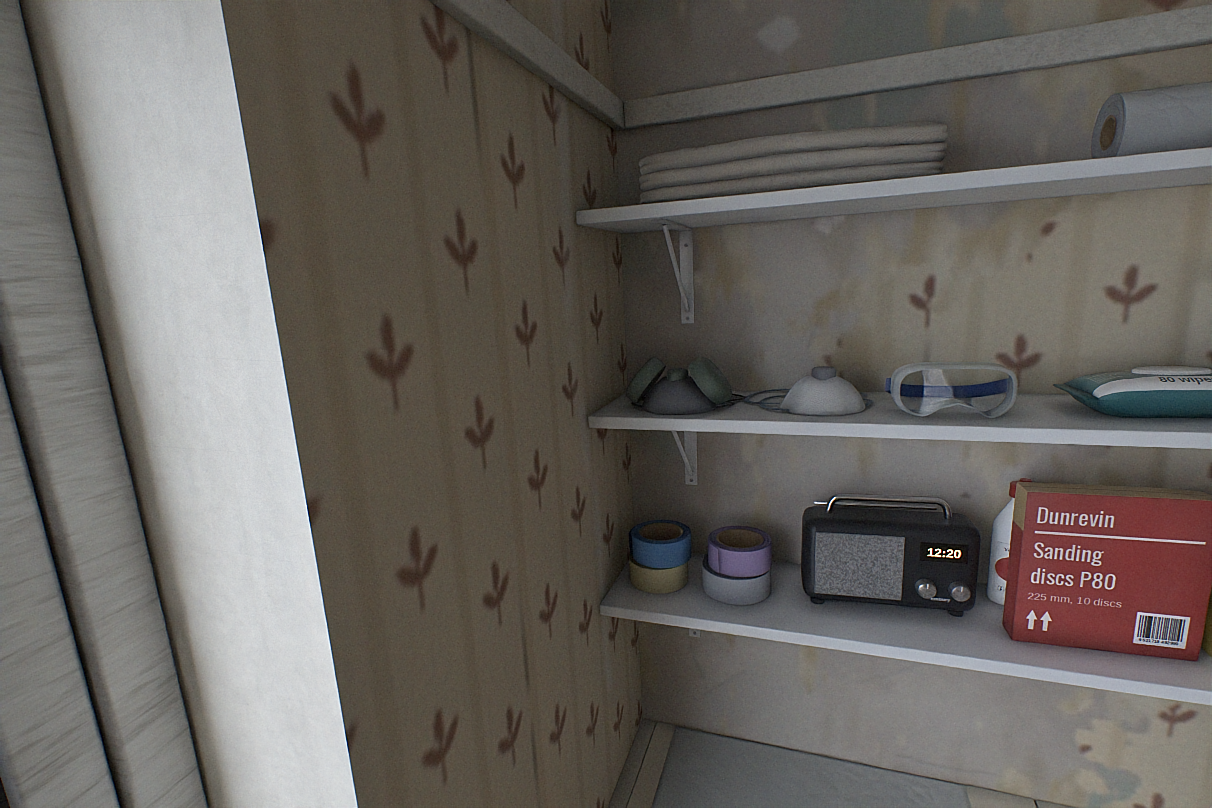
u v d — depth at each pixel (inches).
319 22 17.37
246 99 15.22
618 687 46.17
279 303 16.28
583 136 36.87
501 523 28.19
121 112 16.37
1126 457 36.69
